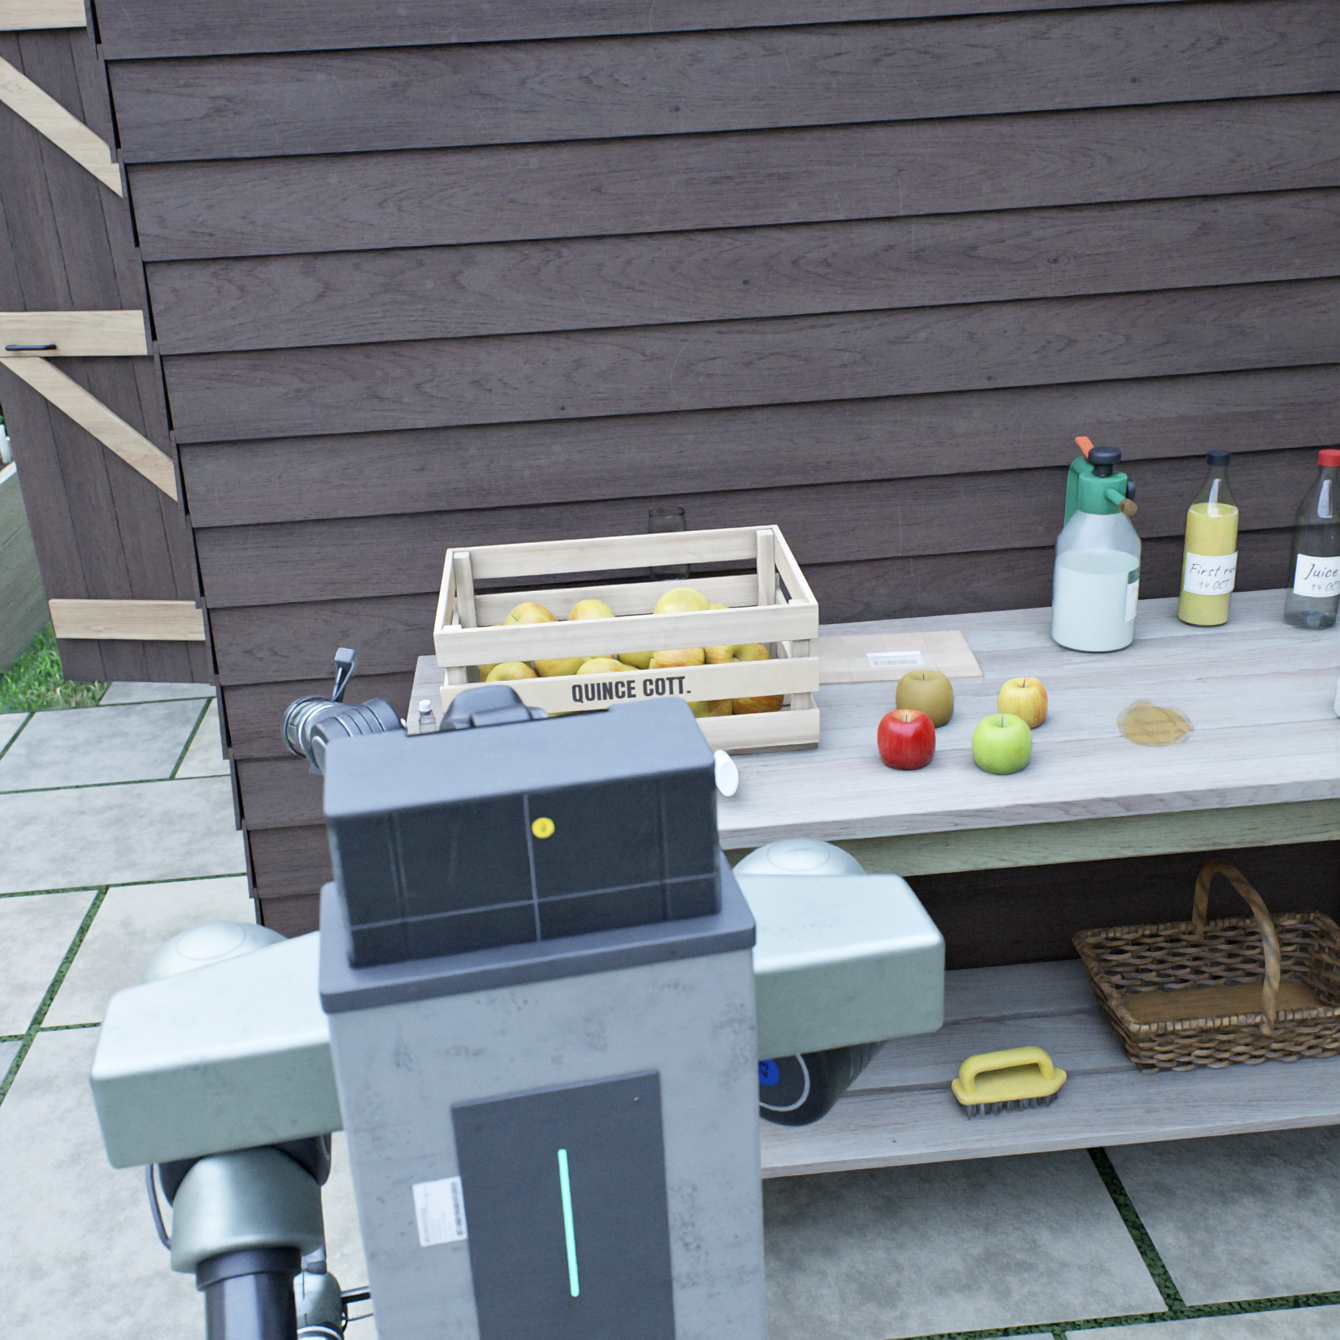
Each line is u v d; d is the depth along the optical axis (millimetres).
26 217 3739
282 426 2099
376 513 2159
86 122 3621
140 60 1917
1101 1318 2020
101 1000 2821
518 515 2185
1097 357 2158
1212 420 2213
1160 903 2534
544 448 2148
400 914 826
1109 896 2522
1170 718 1893
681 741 853
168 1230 2258
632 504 2193
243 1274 1041
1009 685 1882
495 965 831
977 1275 2095
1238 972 2304
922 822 1710
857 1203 2233
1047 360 2154
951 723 1914
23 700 4141
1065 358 2155
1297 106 2055
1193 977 2300
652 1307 945
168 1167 1077
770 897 1065
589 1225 911
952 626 2221
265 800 2323
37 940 3027
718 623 1778
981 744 1769
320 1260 1384
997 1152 2025
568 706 1803
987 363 2149
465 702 1044
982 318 2128
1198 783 1733
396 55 1938
